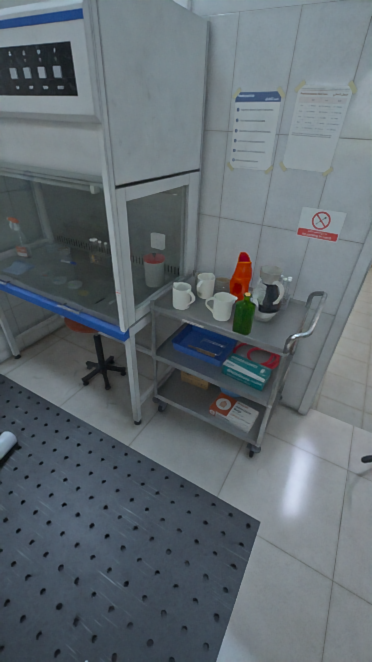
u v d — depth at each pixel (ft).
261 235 5.238
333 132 4.041
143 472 2.863
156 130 3.874
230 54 4.183
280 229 5.026
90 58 2.784
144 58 3.331
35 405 3.472
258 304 4.532
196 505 2.636
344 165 4.164
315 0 3.524
